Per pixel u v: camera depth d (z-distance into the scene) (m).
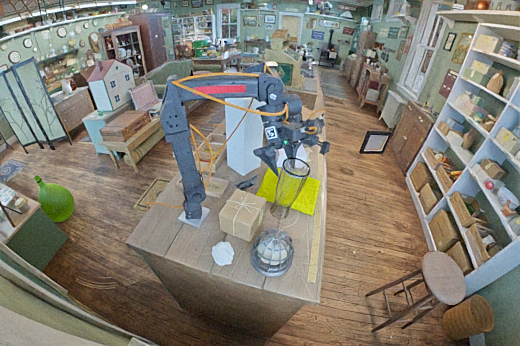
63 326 0.307
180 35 8.398
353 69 5.323
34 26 2.733
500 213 0.862
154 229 0.701
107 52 3.506
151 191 2.151
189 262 0.620
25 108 2.329
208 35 8.265
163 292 1.440
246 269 0.607
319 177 0.896
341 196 2.131
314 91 1.370
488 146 1.031
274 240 0.543
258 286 0.571
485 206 1.219
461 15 1.129
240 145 0.792
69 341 0.184
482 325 0.917
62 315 0.404
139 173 2.383
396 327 1.209
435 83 2.054
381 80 3.527
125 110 2.456
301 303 0.568
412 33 2.543
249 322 0.970
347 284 1.475
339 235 1.791
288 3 6.375
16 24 2.267
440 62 1.880
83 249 1.651
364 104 4.361
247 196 0.691
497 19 0.734
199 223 0.705
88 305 1.317
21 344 0.094
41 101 2.299
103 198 2.098
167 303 1.385
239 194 0.697
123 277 1.500
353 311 1.328
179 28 7.938
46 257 1.497
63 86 2.786
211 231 0.699
